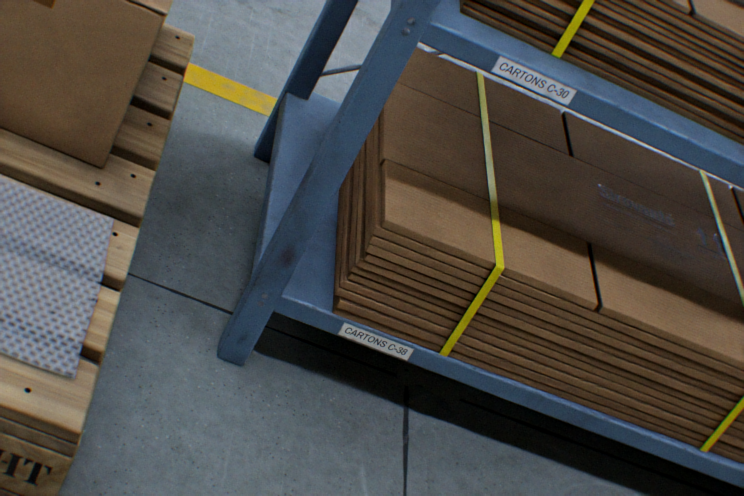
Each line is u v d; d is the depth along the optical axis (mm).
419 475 1612
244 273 1755
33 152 1529
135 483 1405
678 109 1450
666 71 1425
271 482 1495
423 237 1505
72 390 1282
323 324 1577
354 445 1601
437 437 1679
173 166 1863
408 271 1532
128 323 1585
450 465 1650
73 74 1490
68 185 1513
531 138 1799
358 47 2379
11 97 1510
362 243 1548
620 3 1382
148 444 1455
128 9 1441
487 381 1621
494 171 1685
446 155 1661
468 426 1722
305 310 1565
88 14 1446
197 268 1719
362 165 1681
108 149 1545
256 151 1963
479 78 1864
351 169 1730
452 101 1777
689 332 1602
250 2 2329
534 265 1559
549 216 1661
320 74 1886
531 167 1737
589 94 1390
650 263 1687
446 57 2507
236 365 1615
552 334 1584
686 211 1846
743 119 1452
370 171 1615
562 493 1704
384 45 1362
